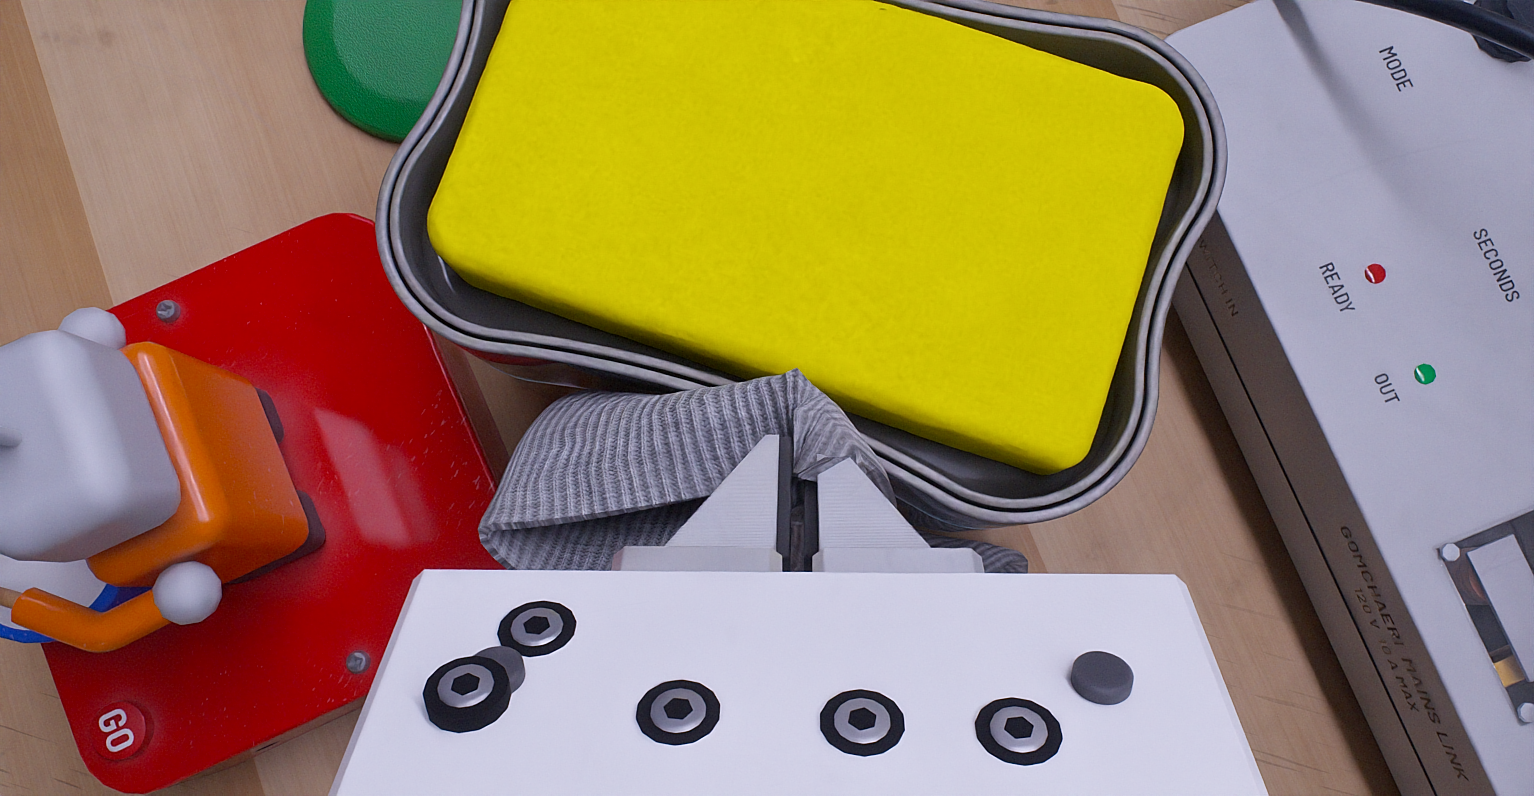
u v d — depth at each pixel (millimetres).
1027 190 225
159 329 309
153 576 245
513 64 231
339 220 312
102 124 357
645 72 230
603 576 135
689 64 230
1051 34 238
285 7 362
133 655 296
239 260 311
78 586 272
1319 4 298
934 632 127
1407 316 285
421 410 304
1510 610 281
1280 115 293
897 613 130
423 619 130
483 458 302
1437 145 291
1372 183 290
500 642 126
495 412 341
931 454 241
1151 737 116
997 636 127
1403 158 291
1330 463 284
